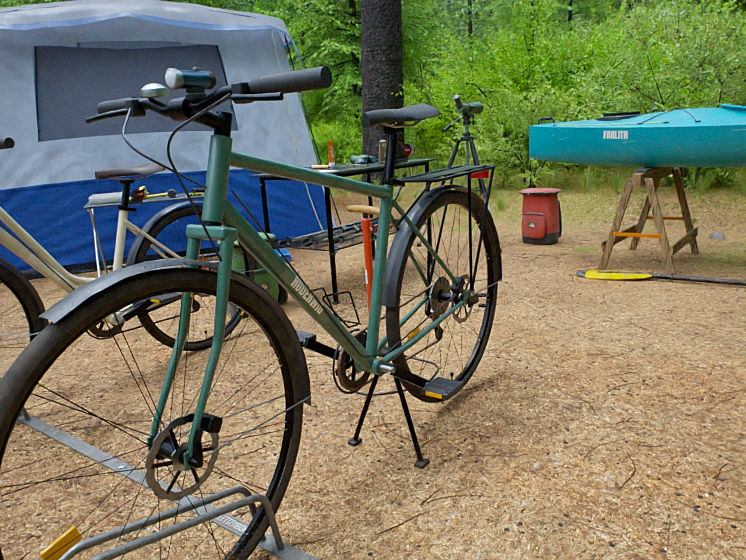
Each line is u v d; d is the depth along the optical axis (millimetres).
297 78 892
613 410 1859
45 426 1995
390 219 1580
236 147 4935
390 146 1563
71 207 4522
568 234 4842
